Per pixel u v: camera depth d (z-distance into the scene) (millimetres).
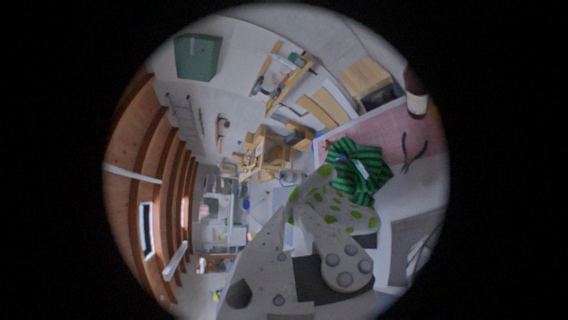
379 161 185
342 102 810
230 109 1171
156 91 519
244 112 1249
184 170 2217
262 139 1495
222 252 3450
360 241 197
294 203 102
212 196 3862
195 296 958
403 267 66
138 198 555
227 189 4164
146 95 406
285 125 1414
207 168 3861
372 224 100
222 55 437
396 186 149
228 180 4249
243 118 1371
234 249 3769
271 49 440
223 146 2261
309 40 355
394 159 158
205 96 885
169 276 704
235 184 4380
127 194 435
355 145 263
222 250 3496
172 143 1276
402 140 131
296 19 199
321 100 888
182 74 401
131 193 488
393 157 160
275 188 2431
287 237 1724
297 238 1507
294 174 1448
